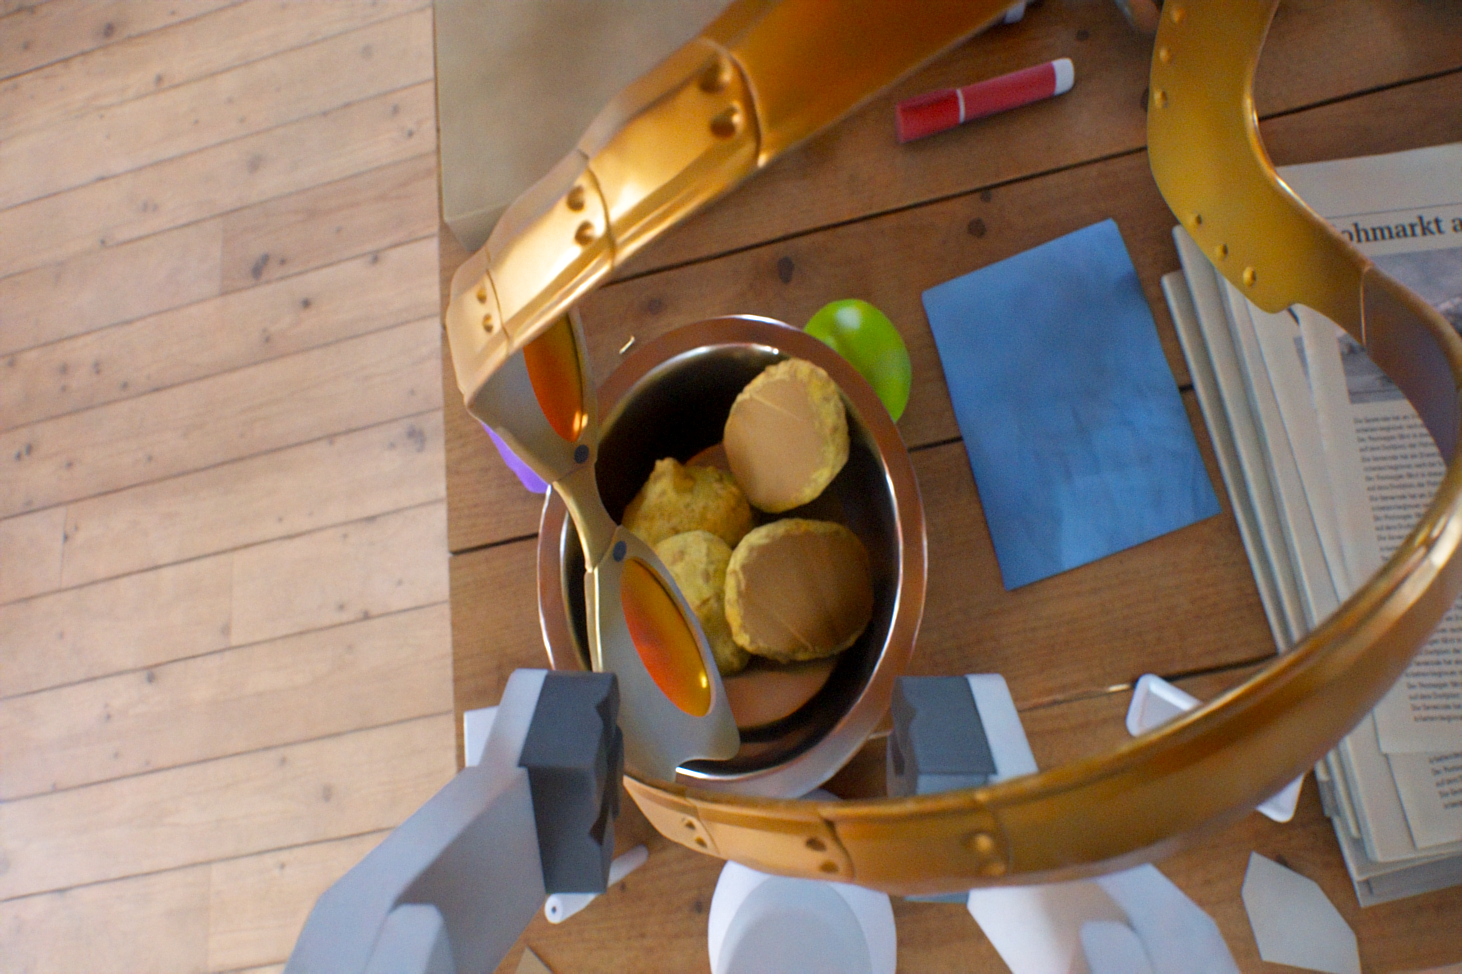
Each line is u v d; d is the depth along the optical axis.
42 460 1.487
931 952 0.417
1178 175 0.158
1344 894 0.396
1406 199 0.434
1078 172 0.496
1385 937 0.390
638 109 0.066
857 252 0.506
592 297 0.527
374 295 1.454
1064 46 0.515
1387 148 0.471
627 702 0.147
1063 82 0.496
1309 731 0.061
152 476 1.444
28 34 1.732
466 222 0.519
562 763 0.091
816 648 0.403
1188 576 0.437
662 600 0.189
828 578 0.402
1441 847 0.371
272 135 1.568
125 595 1.400
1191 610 0.434
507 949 0.093
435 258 1.451
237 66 1.621
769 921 0.224
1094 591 0.443
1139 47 0.508
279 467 1.408
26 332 1.557
